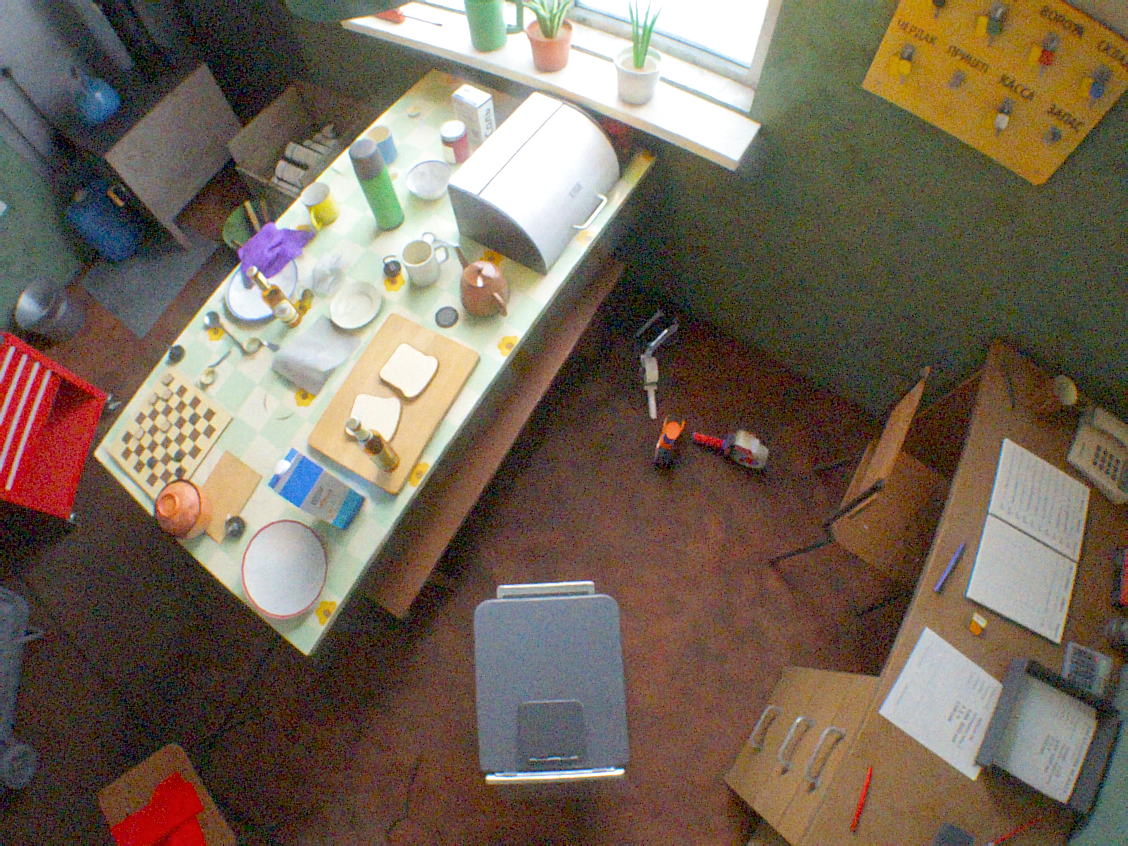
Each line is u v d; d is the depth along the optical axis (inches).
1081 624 41.64
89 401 76.25
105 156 67.17
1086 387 50.72
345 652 69.02
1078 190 36.16
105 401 77.92
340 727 65.57
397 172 58.85
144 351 84.58
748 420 80.27
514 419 62.07
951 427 65.94
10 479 60.00
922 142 42.40
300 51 77.73
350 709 66.44
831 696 49.70
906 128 42.28
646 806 62.57
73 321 84.25
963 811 36.65
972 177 41.96
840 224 55.74
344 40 71.03
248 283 53.88
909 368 67.28
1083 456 46.35
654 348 81.17
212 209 95.07
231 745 63.96
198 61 73.64
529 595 46.97
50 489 71.05
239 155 83.38
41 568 71.18
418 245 51.89
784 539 74.34
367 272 54.21
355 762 64.04
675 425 70.30
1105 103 29.15
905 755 38.70
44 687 64.69
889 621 70.09
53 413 75.52
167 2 78.35
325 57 76.63
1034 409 48.14
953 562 43.89
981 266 48.66
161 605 70.22
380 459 43.01
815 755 42.59
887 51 37.09
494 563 73.41
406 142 60.50
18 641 61.53
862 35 37.74
